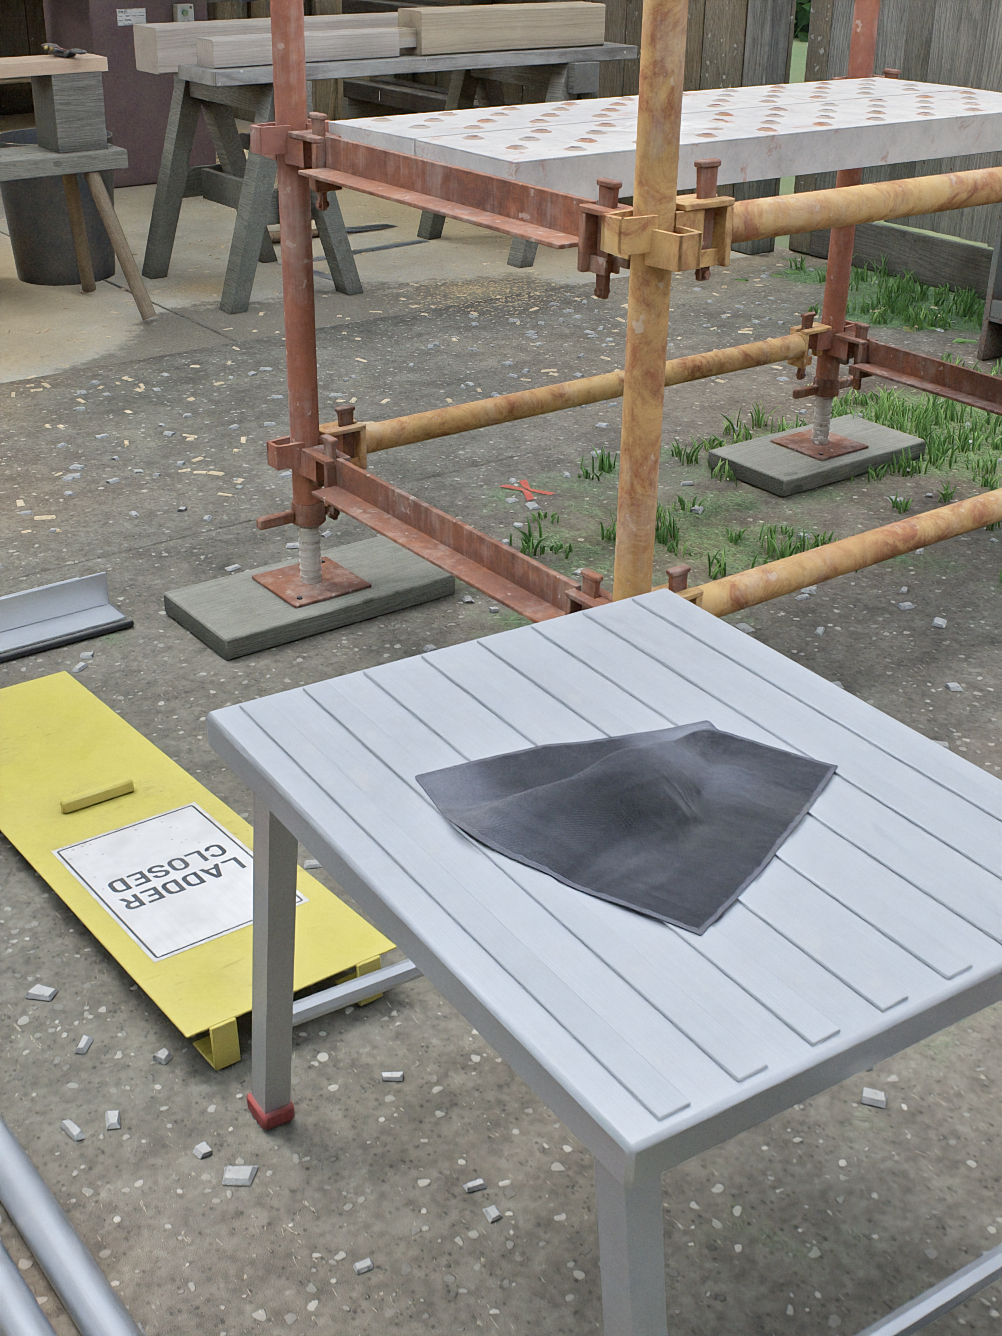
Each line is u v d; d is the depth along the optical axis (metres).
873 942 1.037
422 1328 1.337
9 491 3.115
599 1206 0.969
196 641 2.524
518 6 4.634
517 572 2.122
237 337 4.159
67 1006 1.710
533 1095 1.598
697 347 4.141
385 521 2.333
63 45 6.036
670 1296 1.371
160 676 2.413
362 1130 1.549
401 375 3.867
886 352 3.102
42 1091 1.590
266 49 4.187
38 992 1.720
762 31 4.852
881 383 3.879
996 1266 1.217
